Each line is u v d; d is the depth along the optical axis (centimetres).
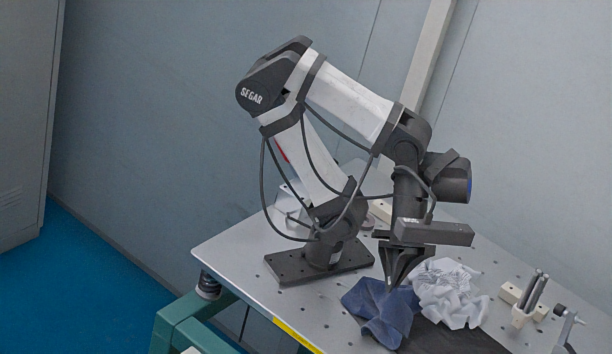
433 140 206.9
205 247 173.3
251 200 246.1
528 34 185.9
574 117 185.7
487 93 195.4
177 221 266.2
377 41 207.3
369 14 206.3
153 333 177.1
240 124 239.7
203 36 237.5
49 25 242.8
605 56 178.1
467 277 176.0
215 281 177.8
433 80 202.0
